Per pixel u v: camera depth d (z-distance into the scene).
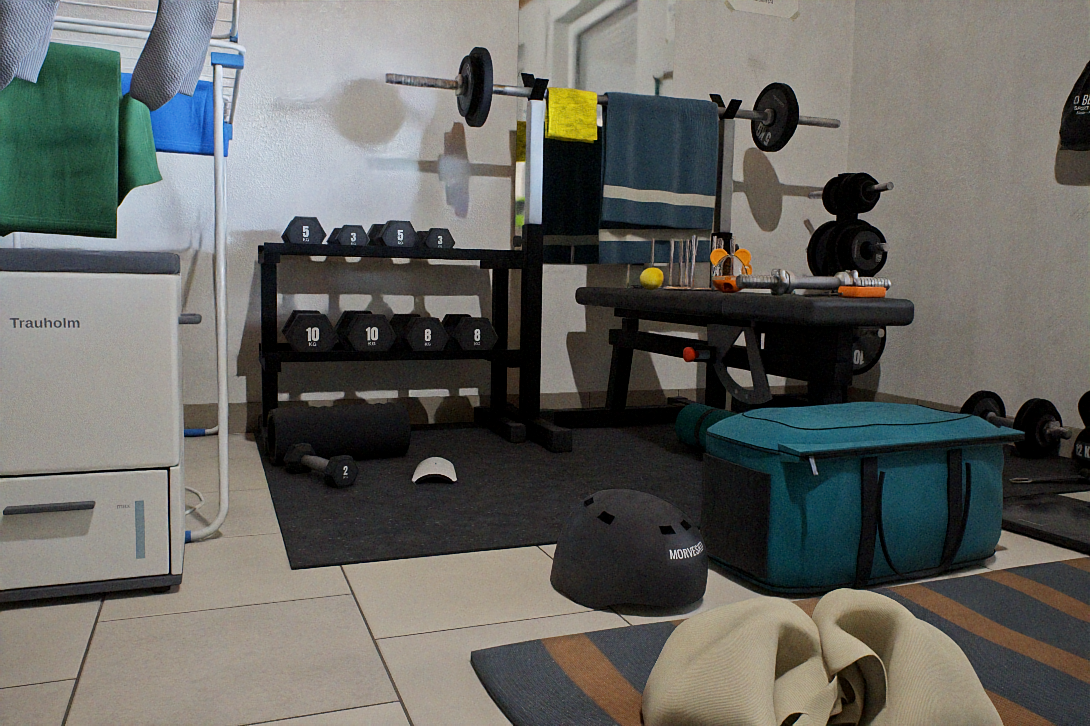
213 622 1.173
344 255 2.471
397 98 2.616
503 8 2.707
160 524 1.252
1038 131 2.484
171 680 1.005
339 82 2.551
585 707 0.936
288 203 2.531
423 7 2.618
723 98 3.016
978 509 1.421
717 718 0.807
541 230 2.497
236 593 1.280
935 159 2.836
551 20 2.760
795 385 3.230
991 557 1.522
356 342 2.304
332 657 1.074
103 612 1.199
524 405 2.530
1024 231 2.531
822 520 1.284
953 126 2.766
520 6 2.720
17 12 1.262
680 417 2.399
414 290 2.689
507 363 2.464
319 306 2.590
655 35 2.895
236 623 1.171
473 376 2.784
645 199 2.614
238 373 2.525
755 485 1.309
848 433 1.317
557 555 1.327
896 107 2.993
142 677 1.011
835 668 0.831
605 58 2.838
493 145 2.736
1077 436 2.210
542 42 2.756
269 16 2.466
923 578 1.406
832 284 1.825
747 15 3.020
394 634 1.146
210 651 1.084
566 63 2.792
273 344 2.342
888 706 0.806
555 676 1.007
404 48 2.609
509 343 2.817
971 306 2.711
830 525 1.288
